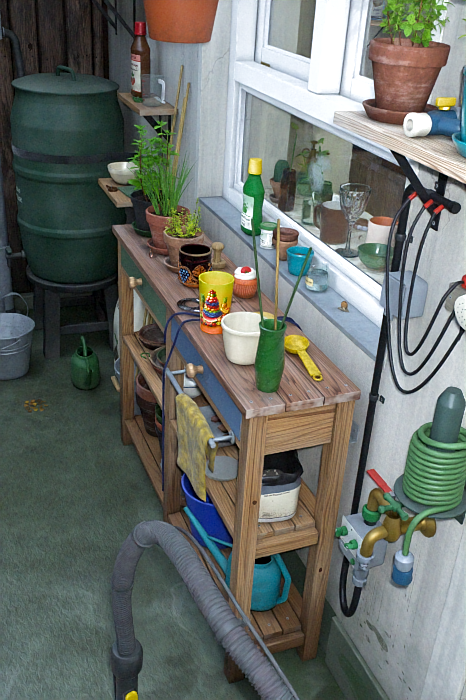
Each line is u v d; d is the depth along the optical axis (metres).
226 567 1.972
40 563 2.172
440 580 1.421
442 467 1.190
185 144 2.467
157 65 2.638
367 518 1.526
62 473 2.537
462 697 1.410
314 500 1.801
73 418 2.827
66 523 2.324
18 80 2.840
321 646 1.967
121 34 3.024
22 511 2.361
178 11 1.623
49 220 2.930
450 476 1.199
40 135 2.783
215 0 1.656
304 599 1.859
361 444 1.634
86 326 3.232
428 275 1.333
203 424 1.616
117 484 2.503
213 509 2.008
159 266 2.080
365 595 1.706
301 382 1.571
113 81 3.242
